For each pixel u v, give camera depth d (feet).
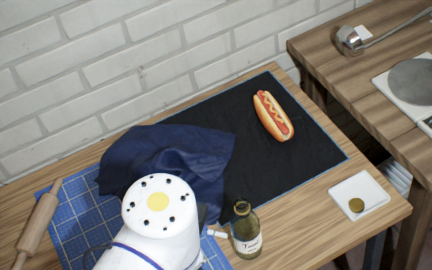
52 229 4.091
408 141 4.067
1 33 3.627
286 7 4.711
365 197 3.986
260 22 4.677
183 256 2.594
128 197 2.494
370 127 4.244
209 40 4.537
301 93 4.706
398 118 4.213
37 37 3.767
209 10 4.337
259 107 4.470
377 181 4.073
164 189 2.515
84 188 4.298
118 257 2.449
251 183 4.175
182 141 4.464
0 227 4.165
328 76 4.569
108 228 4.046
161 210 2.455
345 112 6.188
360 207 3.882
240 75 4.971
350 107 4.405
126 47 4.182
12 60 3.787
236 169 4.272
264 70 4.928
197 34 4.430
